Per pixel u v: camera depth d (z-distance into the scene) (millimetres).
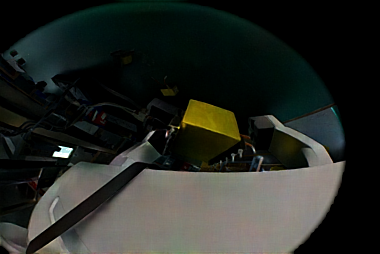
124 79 245
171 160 5376
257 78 79
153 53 121
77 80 237
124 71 205
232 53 59
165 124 366
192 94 217
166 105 294
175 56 116
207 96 199
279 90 66
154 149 72
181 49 93
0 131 101
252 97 127
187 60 118
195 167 5862
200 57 99
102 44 99
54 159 4196
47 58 121
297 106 57
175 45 86
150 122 409
